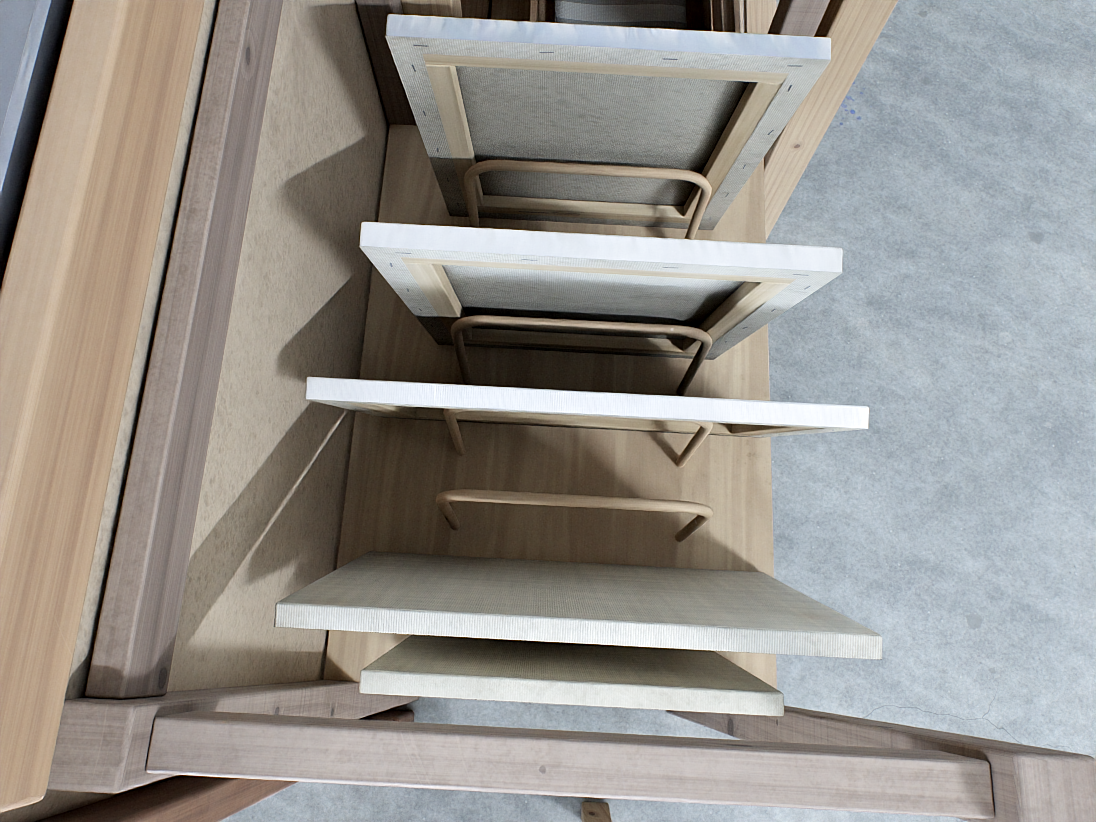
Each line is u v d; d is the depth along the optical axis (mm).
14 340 159
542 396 600
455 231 526
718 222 970
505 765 377
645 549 863
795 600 681
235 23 487
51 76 184
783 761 379
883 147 1578
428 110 685
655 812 1253
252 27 498
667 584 732
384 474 882
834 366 1454
